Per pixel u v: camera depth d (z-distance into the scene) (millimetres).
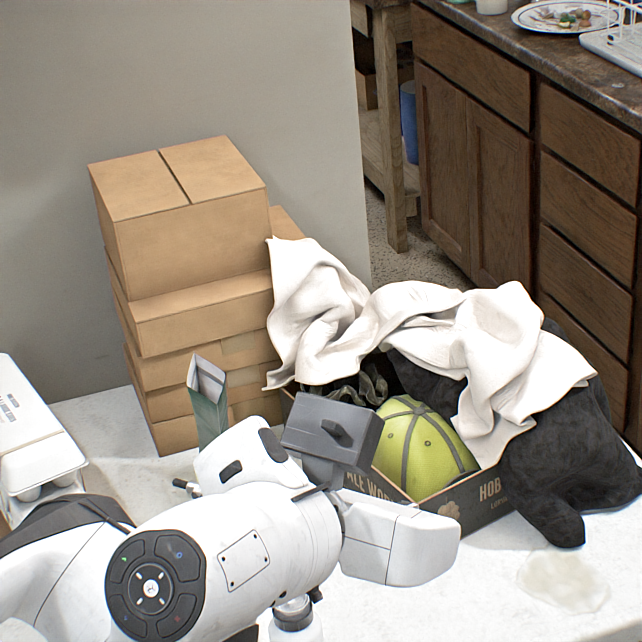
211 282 1608
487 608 1356
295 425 871
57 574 756
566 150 2514
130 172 1649
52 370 1879
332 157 1868
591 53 2491
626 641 1334
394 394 1642
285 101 1794
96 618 745
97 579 755
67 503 784
